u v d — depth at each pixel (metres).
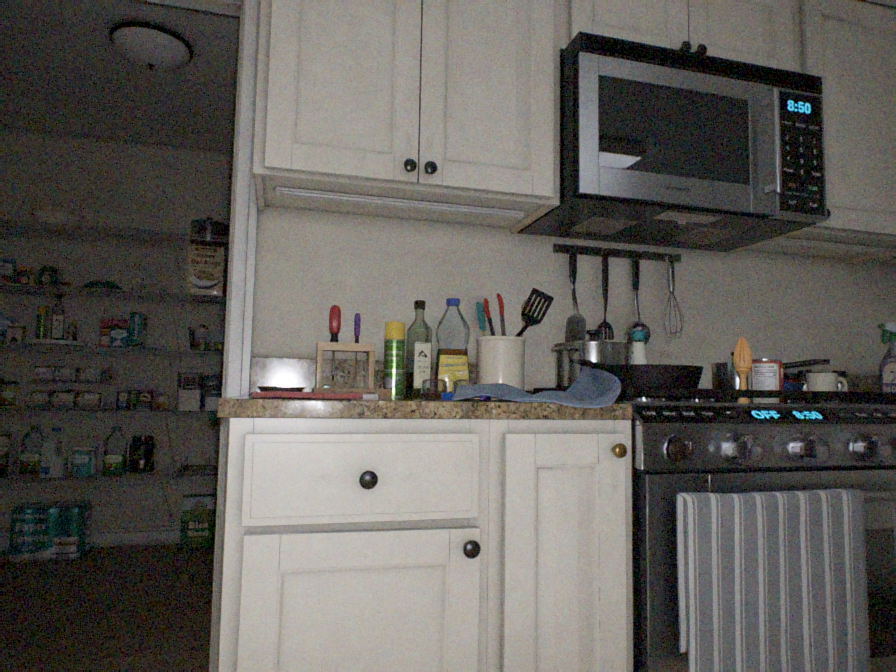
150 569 3.144
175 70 2.785
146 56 2.628
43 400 3.233
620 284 1.973
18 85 3.101
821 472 1.294
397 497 1.073
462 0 1.545
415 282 1.794
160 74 2.971
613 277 1.969
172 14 2.491
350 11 1.464
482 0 1.559
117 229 3.360
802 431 1.303
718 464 1.242
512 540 1.124
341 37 1.454
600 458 1.183
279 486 1.023
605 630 1.158
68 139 3.692
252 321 1.655
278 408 1.048
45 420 3.546
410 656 1.060
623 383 1.347
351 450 1.059
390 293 1.772
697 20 1.729
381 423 1.097
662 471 1.248
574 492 1.165
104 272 3.688
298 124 1.418
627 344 1.635
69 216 3.455
